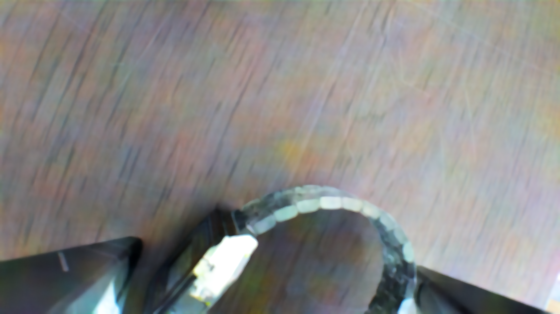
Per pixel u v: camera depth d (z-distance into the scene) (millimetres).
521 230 120
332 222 115
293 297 113
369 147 117
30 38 111
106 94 112
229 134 114
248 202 114
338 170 116
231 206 113
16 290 54
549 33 124
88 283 67
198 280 78
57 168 110
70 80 111
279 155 115
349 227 115
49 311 51
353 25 118
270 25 116
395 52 119
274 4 117
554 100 123
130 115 112
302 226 115
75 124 111
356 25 118
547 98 122
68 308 56
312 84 116
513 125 121
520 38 123
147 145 112
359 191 116
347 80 117
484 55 121
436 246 117
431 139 118
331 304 114
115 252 87
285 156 115
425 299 95
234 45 115
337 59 117
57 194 110
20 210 108
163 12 114
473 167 119
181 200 112
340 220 115
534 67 123
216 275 78
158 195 112
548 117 122
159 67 113
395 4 119
